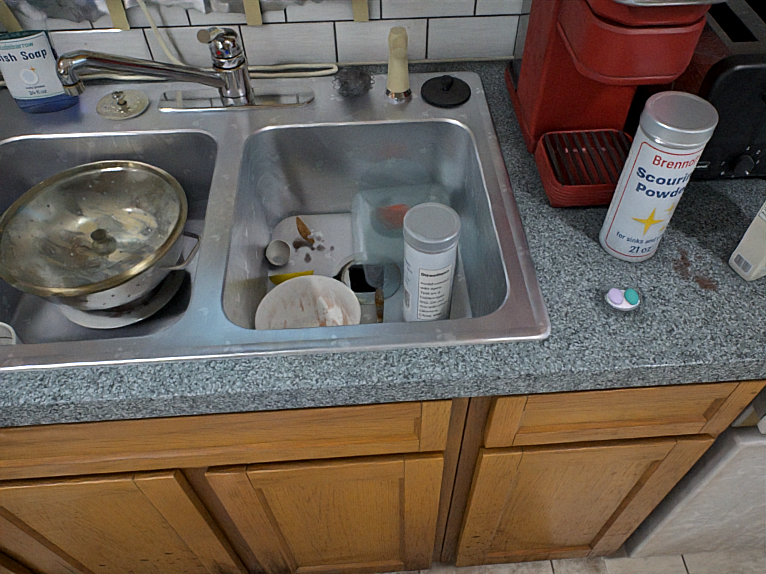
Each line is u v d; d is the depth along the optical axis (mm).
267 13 992
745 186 871
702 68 772
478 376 673
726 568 1414
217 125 957
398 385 673
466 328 710
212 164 990
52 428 718
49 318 945
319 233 1061
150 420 720
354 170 1028
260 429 772
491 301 836
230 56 913
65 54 730
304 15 999
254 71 1059
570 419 811
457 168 1016
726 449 920
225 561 1147
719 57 758
